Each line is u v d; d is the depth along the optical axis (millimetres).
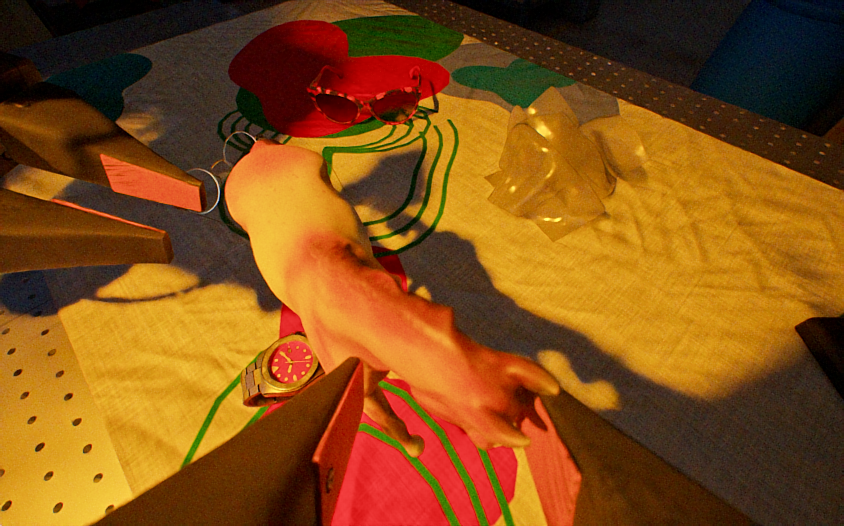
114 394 283
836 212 390
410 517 234
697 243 367
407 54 615
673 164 439
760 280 340
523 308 324
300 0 764
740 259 354
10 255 135
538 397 88
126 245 149
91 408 278
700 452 255
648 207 397
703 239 370
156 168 169
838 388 276
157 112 517
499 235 375
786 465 250
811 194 407
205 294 336
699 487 59
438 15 714
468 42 640
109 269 354
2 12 1397
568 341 305
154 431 267
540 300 329
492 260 356
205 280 345
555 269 349
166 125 498
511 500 239
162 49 635
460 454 256
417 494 242
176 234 380
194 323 318
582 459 66
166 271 352
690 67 2417
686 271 346
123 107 526
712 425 265
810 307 322
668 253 359
